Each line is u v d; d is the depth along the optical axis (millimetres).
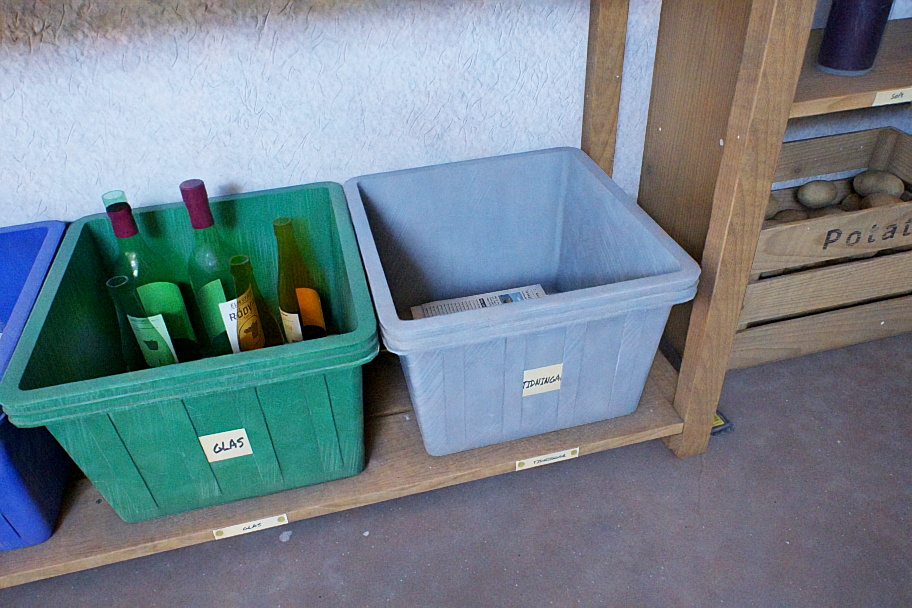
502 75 1002
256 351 695
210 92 916
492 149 1065
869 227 989
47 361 737
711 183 954
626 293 754
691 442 945
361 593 814
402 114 998
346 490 850
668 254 816
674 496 908
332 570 840
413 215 1053
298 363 698
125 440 731
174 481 790
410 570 836
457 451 888
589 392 878
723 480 926
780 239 960
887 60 941
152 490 791
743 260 775
